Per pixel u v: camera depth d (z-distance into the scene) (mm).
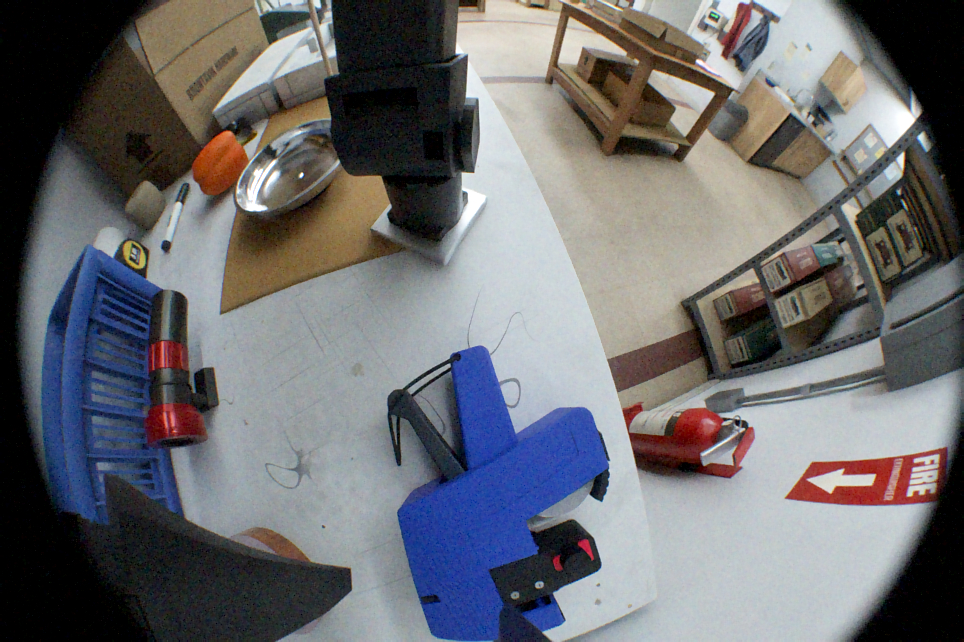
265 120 294
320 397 189
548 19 2810
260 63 273
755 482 263
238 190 198
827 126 1190
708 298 1188
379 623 133
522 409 200
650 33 773
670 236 1405
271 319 203
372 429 187
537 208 255
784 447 289
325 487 169
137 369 126
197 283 204
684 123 1940
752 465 311
